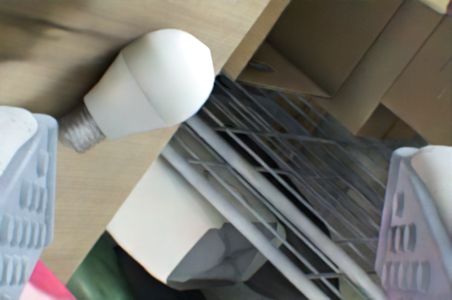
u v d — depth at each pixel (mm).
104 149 791
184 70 696
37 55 669
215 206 1920
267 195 1876
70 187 793
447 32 2221
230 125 2568
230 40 814
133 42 710
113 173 822
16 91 678
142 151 830
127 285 2295
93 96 711
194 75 699
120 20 704
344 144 2466
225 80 2753
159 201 2048
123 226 2075
